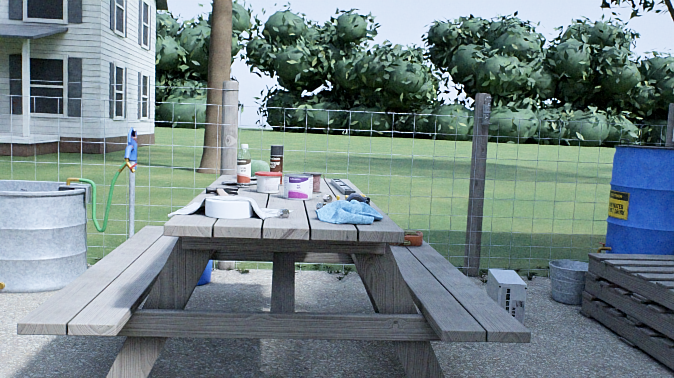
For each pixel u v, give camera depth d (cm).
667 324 302.7
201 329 222.0
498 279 350.5
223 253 344.4
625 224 426.6
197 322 221.6
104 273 254.0
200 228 192.2
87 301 215.3
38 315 198.3
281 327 224.2
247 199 209.6
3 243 372.7
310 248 221.9
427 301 234.1
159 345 225.4
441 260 307.9
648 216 416.4
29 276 376.9
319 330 225.4
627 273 340.0
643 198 417.5
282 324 224.1
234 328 222.9
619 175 432.5
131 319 219.7
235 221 202.0
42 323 191.5
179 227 191.6
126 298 220.9
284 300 232.1
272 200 259.3
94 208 399.0
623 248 428.8
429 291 248.6
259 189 283.9
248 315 222.7
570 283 402.2
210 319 221.8
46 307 206.8
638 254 382.5
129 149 394.3
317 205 234.3
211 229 192.8
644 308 321.9
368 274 228.5
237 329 223.0
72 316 199.0
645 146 417.4
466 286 259.1
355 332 226.5
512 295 342.2
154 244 315.5
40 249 377.6
